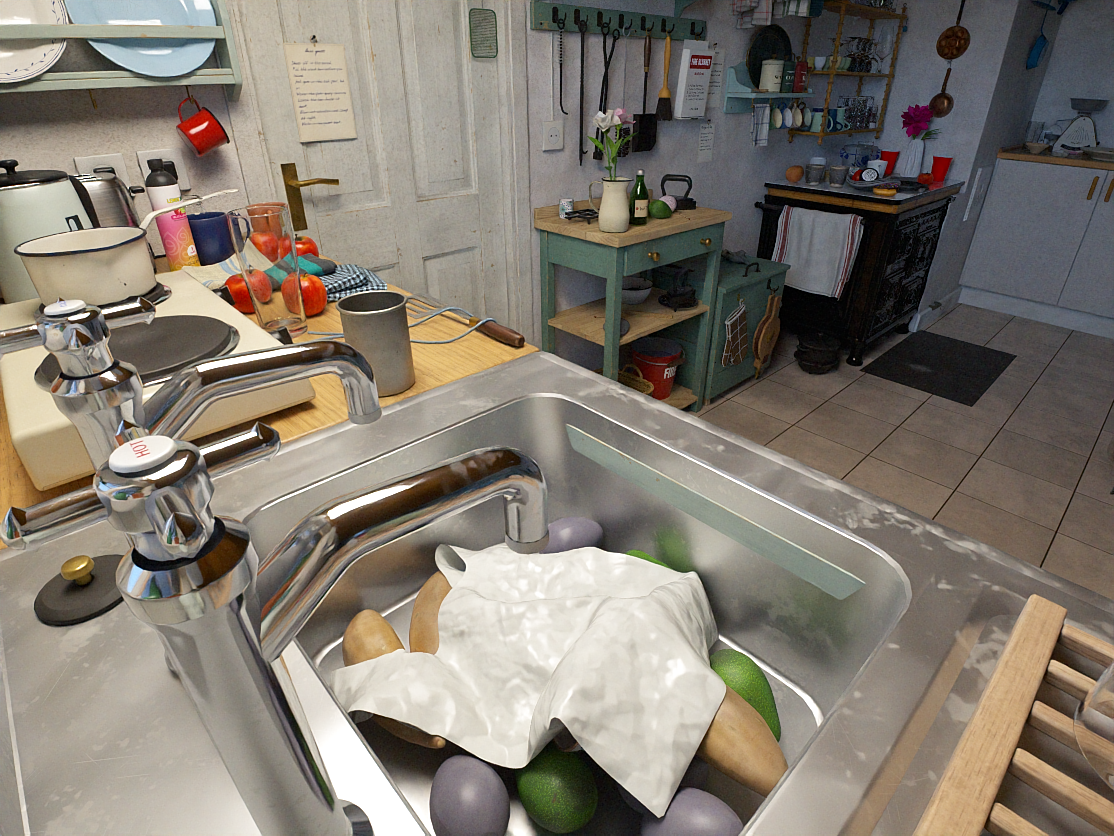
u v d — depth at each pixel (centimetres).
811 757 31.9
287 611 19.8
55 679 35.8
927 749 32.8
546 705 42.4
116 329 65.8
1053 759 32.0
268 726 20.5
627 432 63.5
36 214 80.6
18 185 78.4
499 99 174.6
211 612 17.1
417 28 150.8
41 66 96.9
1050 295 324.5
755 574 56.2
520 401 69.0
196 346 61.2
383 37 145.7
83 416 27.6
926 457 215.9
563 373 74.4
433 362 77.2
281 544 20.4
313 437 60.9
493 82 171.1
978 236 340.6
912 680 36.0
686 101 217.6
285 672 21.1
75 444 51.2
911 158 301.6
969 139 292.3
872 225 256.5
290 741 21.6
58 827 28.4
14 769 30.7
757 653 58.8
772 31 244.6
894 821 29.5
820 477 54.7
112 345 61.7
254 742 20.4
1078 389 264.2
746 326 239.7
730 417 241.9
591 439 67.8
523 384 71.7
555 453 72.7
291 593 19.8
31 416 50.6
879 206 252.1
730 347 236.6
